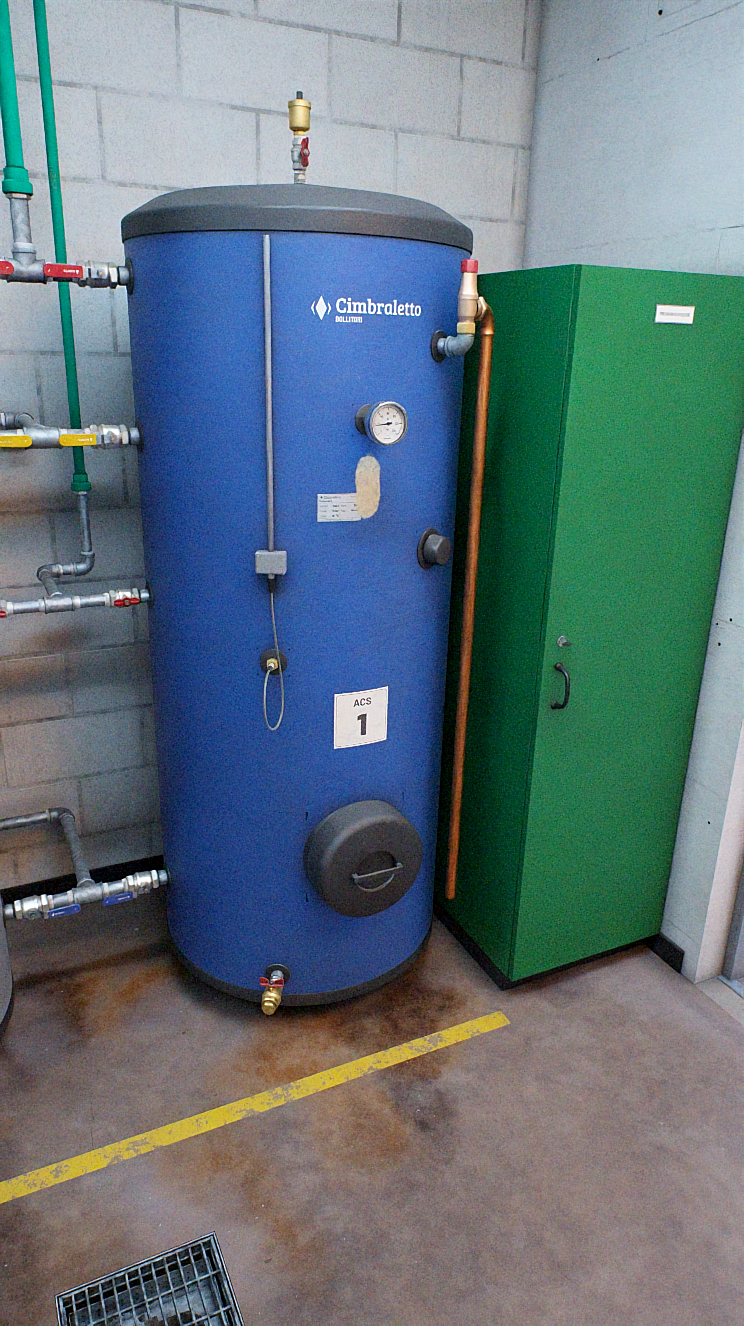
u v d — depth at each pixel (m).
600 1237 1.718
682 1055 2.169
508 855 2.233
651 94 2.158
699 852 2.333
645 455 1.932
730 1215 1.769
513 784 2.169
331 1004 2.307
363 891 1.979
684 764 2.318
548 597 1.947
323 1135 1.926
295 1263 1.658
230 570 1.808
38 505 2.328
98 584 2.462
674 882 2.435
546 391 1.859
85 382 2.282
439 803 2.541
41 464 2.299
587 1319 1.572
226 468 1.738
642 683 2.154
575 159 2.432
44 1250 1.670
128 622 2.534
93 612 2.481
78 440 1.807
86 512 2.201
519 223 2.660
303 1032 2.211
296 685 1.875
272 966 2.122
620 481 1.925
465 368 2.131
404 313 1.692
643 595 2.062
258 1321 1.559
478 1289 1.618
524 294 1.886
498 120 2.531
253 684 1.882
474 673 2.272
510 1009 2.305
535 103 2.554
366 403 1.709
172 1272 1.675
